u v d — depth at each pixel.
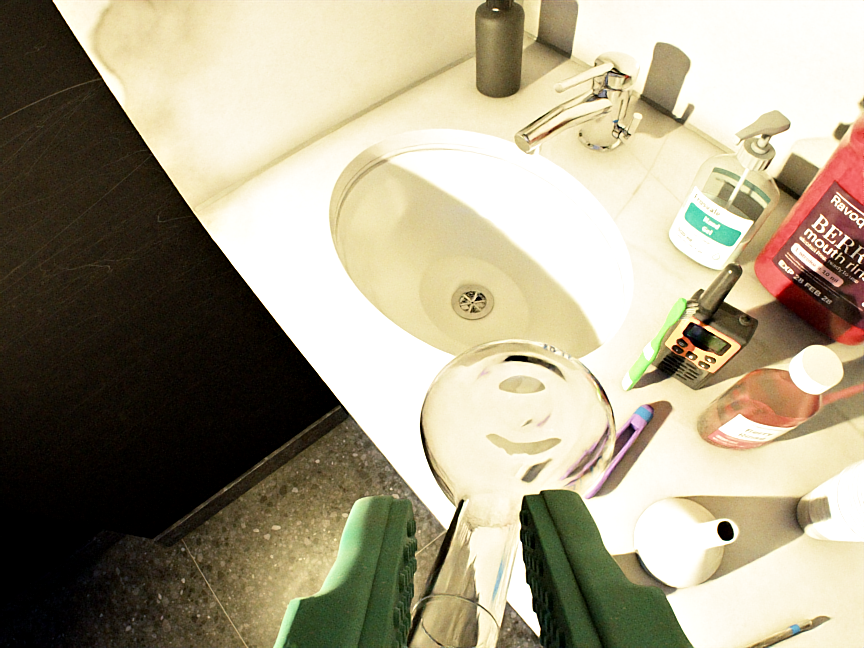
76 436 0.845
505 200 0.767
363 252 0.754
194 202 0.668
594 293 0.677
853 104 0.472
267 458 1.390
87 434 0.860
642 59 0.664
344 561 0.077
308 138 0.713
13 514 1.035
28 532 1.115
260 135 0.659
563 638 0.060
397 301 0.759
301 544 1.371
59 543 1.235
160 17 0.470
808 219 0.446
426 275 0.805
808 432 0.470
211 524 1.414
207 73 0.549
